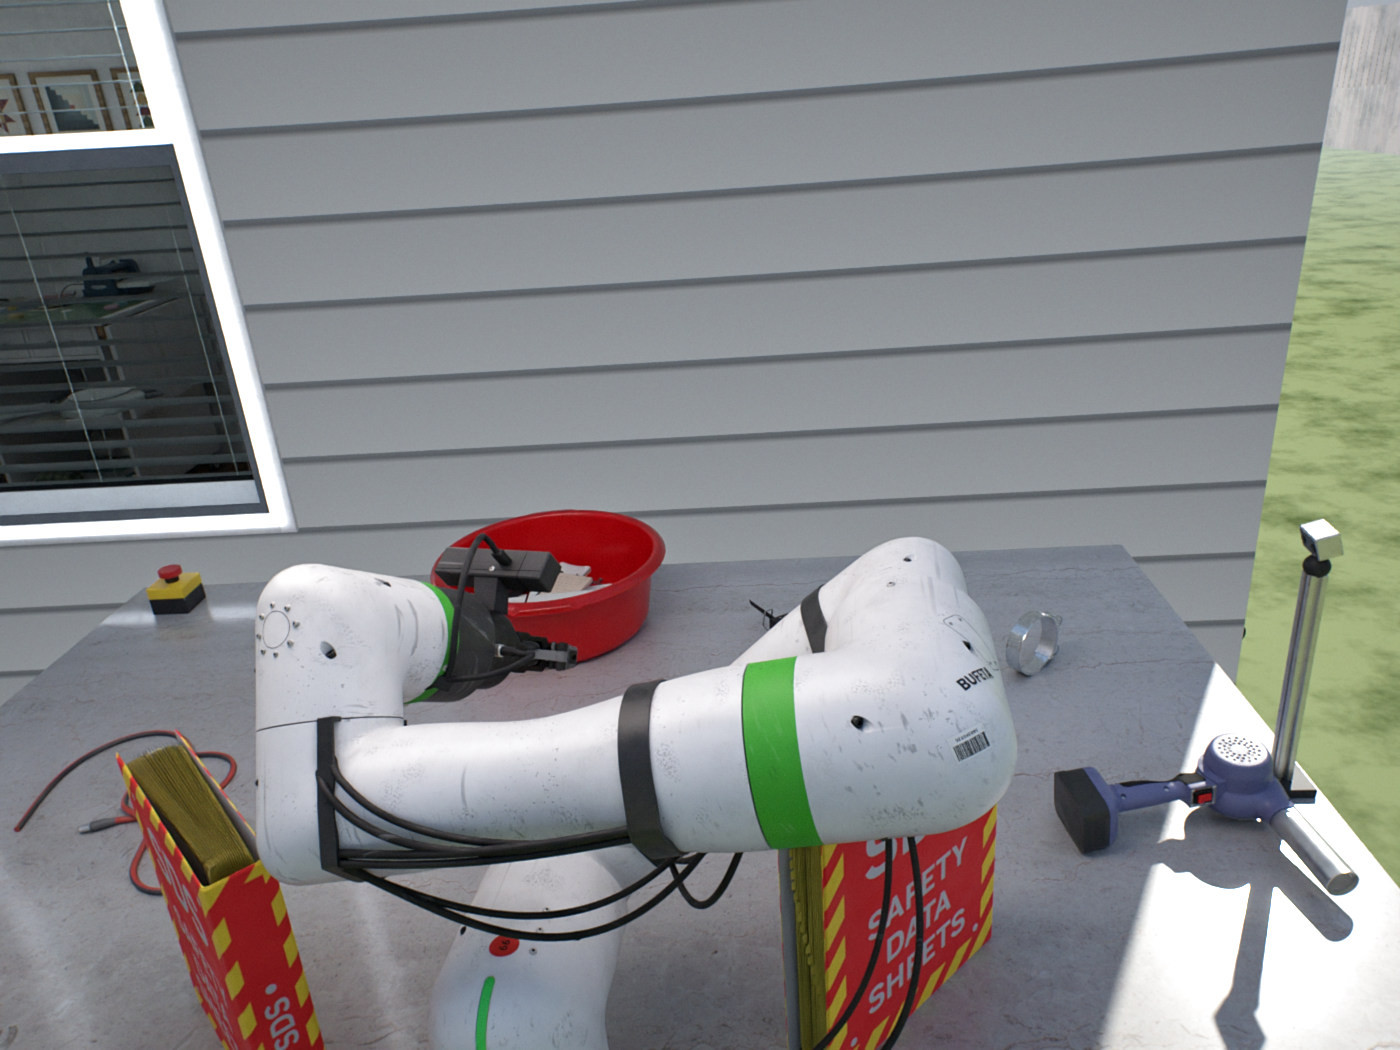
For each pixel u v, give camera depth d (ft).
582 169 5.980
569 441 6.634
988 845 3.446
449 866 2.247
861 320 6.258
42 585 7.196
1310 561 3.892
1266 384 6.322
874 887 3.012
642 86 5.796
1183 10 5.559
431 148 5.969
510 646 3.106
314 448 6.722
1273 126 5.763
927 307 6.213
